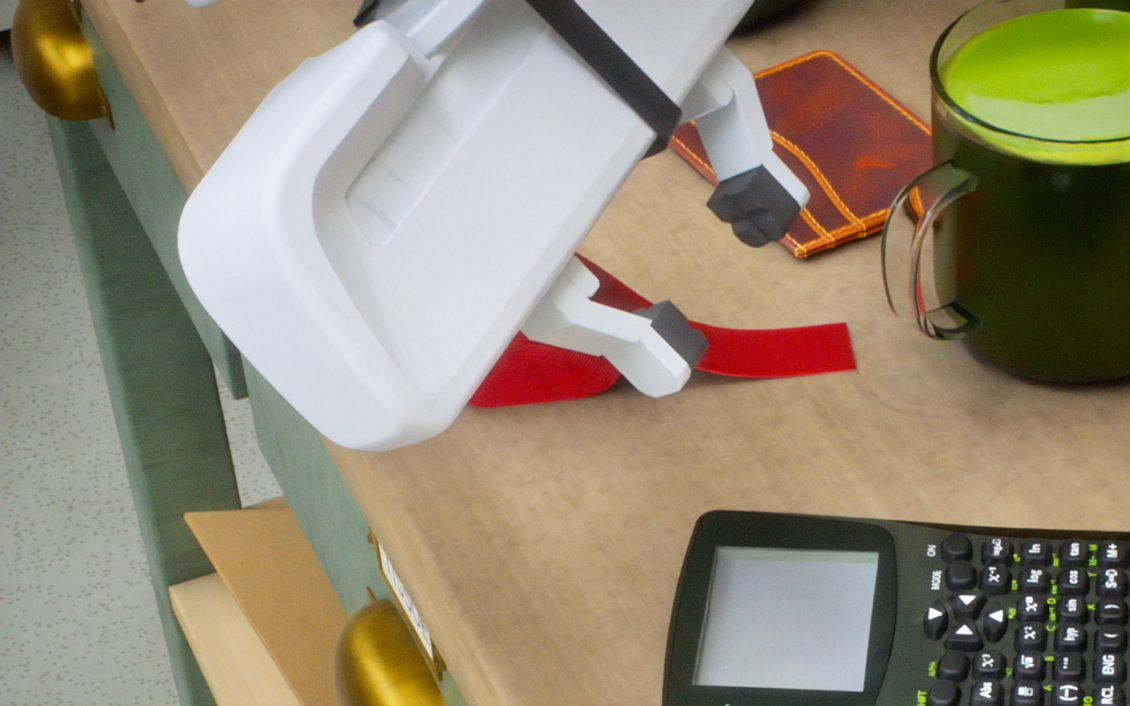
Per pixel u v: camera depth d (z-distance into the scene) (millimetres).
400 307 743
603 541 940
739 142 819
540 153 769
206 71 1145
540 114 770
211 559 1716
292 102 748
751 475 958
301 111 735
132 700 2245
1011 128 933
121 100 1332
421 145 754
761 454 965
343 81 731
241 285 740
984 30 970
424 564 940
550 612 919
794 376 992
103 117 1400
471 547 942
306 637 1674
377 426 750
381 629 1081
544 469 967
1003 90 948
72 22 1385
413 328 745
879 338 1004
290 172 722
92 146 1693
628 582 926
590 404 989
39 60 1383
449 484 964
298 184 723
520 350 977
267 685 1829
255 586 1702
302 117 730
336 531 1156
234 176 740
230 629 1867
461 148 757
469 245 755
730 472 960
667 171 1079
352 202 742
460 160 756
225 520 1748
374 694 1066
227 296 748
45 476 2437
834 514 942
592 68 780
